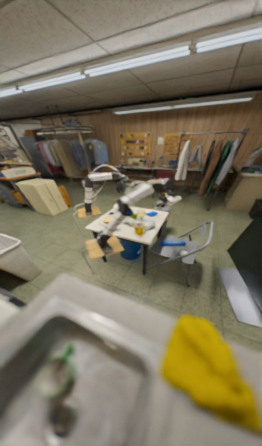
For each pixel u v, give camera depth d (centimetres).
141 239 99.7
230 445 24.5
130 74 181.9
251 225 132.5
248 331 100.0
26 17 97.6
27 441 32.5
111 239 98.6
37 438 32.8
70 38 117.9
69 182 499.4
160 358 34.4
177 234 206.5
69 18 99.0
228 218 246.4
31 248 184.5
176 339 37.6
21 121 462.3
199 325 40.5
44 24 103.6
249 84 222.3
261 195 238.7
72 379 38.4
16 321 42.4
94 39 119.8
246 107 257.0
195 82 210.8
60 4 89.1
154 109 261.6
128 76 187.2
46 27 106.3
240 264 141.0
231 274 142.1
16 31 109.4
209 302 118.5
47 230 222.5
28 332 39.7
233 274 142.0
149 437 25.2
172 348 35.9
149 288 130.9
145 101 303.0
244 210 267.8
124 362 43.9
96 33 113.3
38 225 236.8
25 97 261.9
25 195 250.9
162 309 114.2
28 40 119.1
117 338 38.1
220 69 174.2
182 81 206.4
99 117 363.5
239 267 141.9
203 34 113.0
